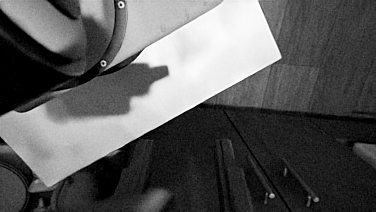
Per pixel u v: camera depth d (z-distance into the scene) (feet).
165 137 2.773
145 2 0.723
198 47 1.380
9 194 2.559
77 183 2.444
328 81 4.127
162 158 2.406
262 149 2.822
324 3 3.787
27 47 0.304
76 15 0.383
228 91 4.006
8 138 1.416
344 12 3.853
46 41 0.322
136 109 1.441
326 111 4.271
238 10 1.349
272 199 2.102
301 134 3.322
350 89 4.202
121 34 0.735
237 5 1.342
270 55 1.433
